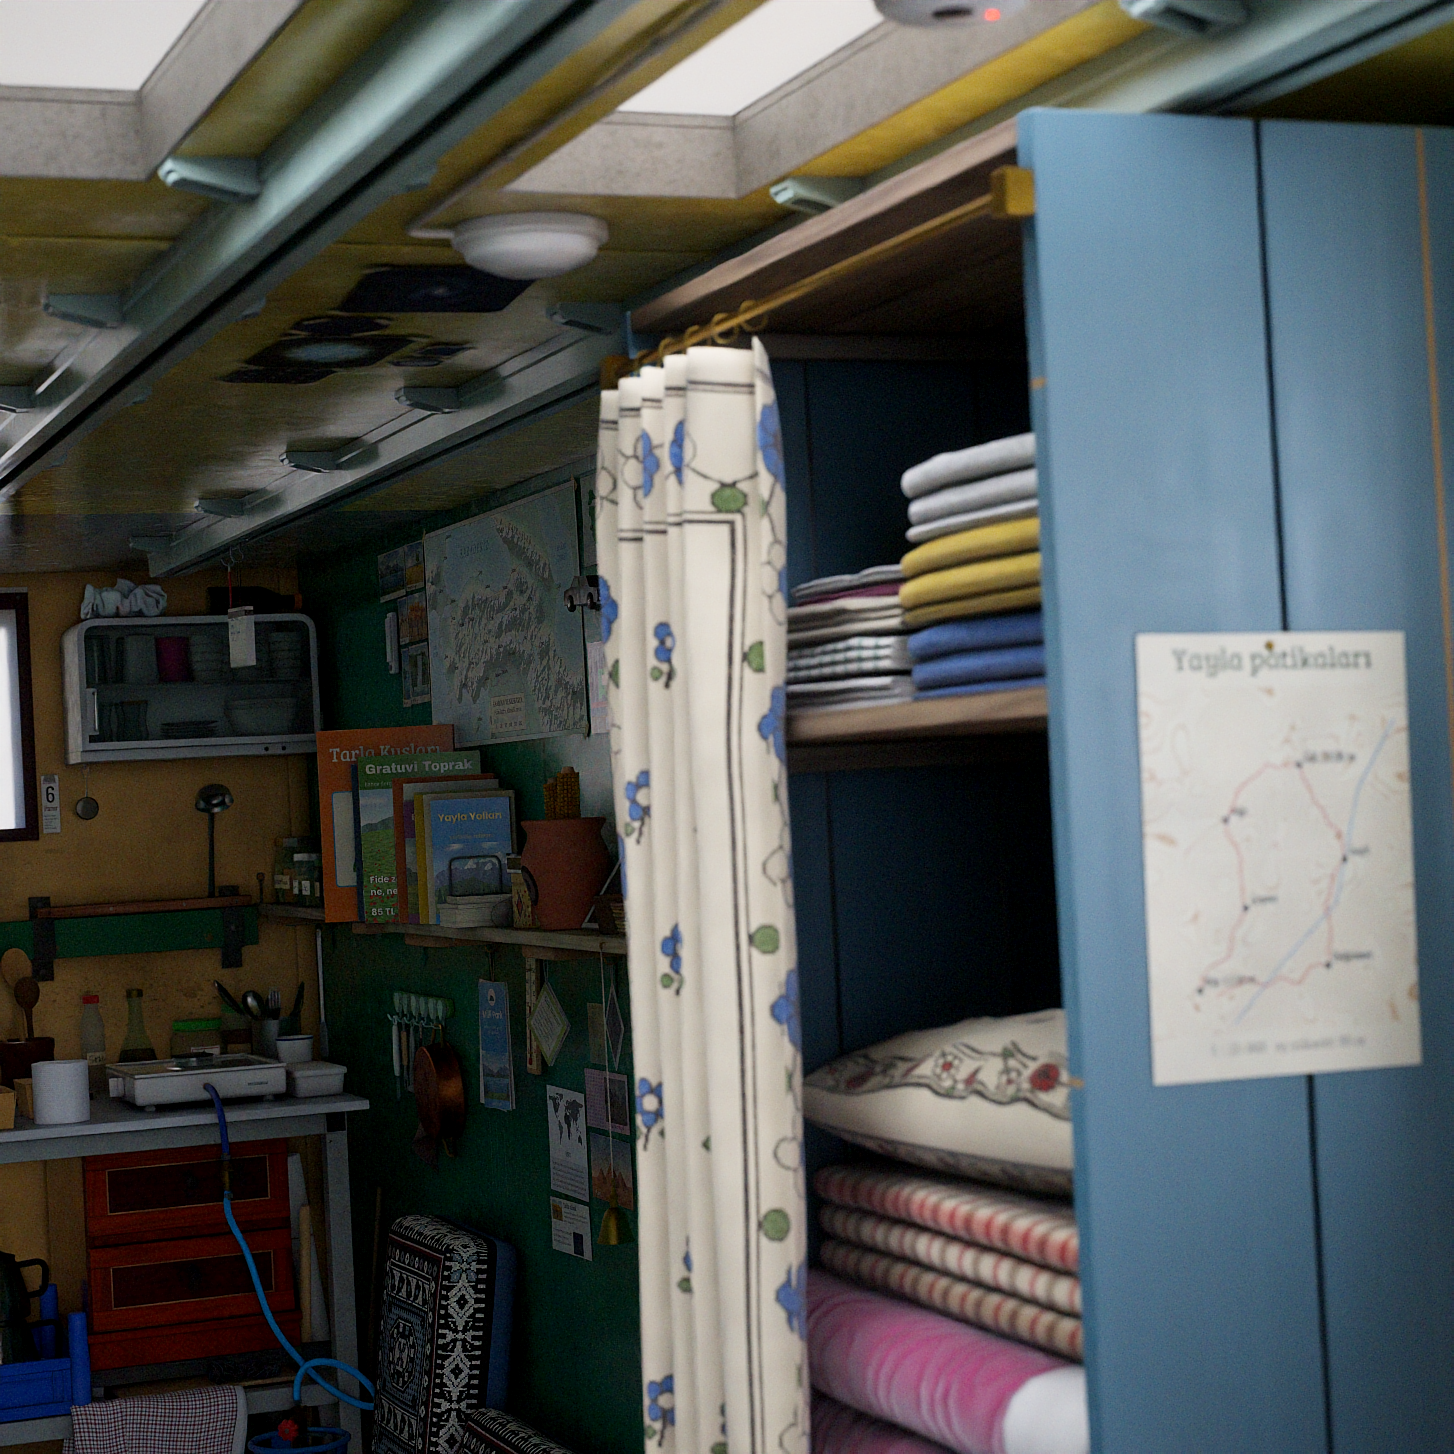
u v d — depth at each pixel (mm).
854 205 2179
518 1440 4478
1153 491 1938
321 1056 6003
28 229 2483
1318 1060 1969
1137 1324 1911
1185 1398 1922
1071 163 1924
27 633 5808
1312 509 1984
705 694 2358
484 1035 4764
